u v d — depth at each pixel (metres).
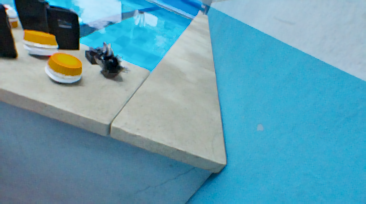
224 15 1.253
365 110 0.144
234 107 0.426
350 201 0.132
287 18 0.330
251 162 0.272
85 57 0.469
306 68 0.230
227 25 0.968
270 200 0.206
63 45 0.450
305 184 0.171
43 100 0.301
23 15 0.418
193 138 0.363
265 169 0.235
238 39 0.625
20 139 0.424
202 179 0.421
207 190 0.397
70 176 0.507
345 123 0.156
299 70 0.242
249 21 0.572
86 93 0.353
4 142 0.442
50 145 0.422
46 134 0.397
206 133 0.393
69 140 0.399
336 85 0.178
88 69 0.427
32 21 0.427
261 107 0.304
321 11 0.243
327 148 0.163
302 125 0.201
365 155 0.133
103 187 0.522
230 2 1.197
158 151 0.342
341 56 0.185
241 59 0.509
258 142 0.274
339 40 0.196
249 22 0.568
